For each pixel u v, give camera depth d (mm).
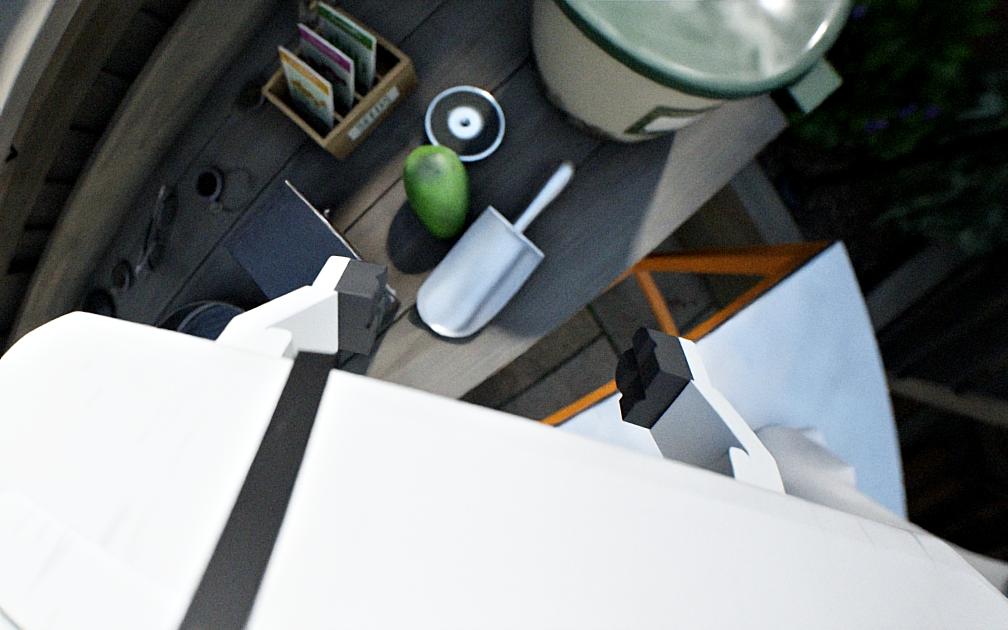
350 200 412
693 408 53
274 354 73
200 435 54
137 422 57
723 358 251
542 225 320
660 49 114
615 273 292
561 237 313
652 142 235
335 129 341
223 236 506
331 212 427
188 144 493
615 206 276
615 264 290
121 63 449
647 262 608
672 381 57
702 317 729
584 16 129
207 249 521
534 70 267
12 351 76
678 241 724
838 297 156
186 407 58
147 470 52
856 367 152
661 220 253
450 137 327
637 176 254
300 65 299
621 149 255
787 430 209
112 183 495
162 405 59
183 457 52
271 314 82
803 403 197
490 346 378
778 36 69
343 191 413
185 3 409
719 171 203
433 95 334
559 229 312
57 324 79
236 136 456
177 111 451
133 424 57
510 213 333
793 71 70
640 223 266
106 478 52
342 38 292
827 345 172
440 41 310
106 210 536
